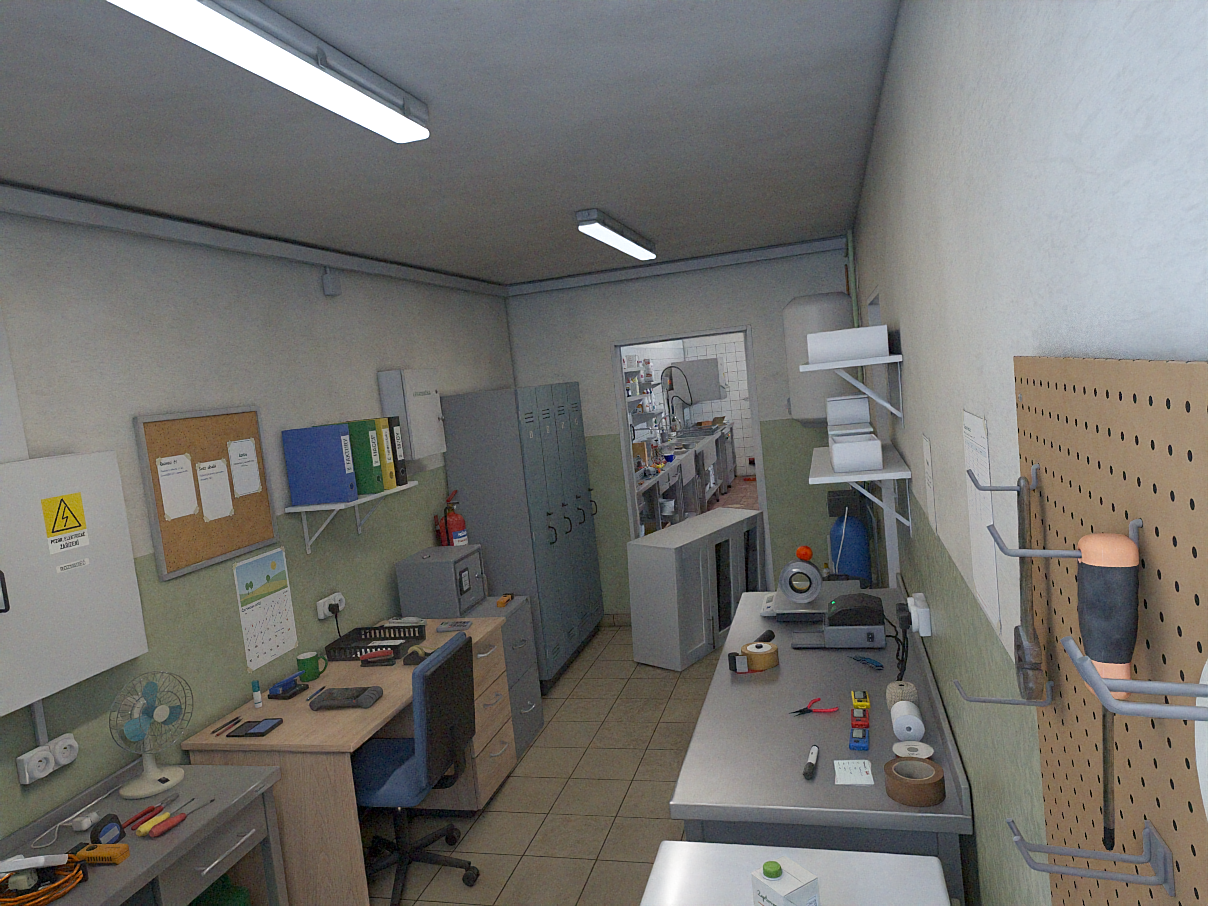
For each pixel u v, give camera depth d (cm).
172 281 293.6
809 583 289.7
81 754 246.2
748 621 293.9
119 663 242.6
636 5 163.6
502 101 209.6
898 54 185.8
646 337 570.2
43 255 247.0
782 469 556.5
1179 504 45.1
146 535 274.0
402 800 286.5
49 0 140.1
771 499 560.8
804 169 325.2
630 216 382.2
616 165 285.9
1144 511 50.3
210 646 297.0
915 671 234.3
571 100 214.4
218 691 299.1
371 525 402.7
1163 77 48.6
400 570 408.8
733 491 1159.1
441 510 474.0
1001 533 108.0
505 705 385.4
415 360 458.5
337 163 248.5
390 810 366.8
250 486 321.4
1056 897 84.8
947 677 186.4
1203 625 43.5
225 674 303.0
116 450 265.4
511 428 468.6
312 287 372.2
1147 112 51.2
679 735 413.1
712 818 176.2
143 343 279.1
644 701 459.8
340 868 270.7
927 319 168.2
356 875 269.4
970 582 139.0
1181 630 46.4
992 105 93.8
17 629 214.6
